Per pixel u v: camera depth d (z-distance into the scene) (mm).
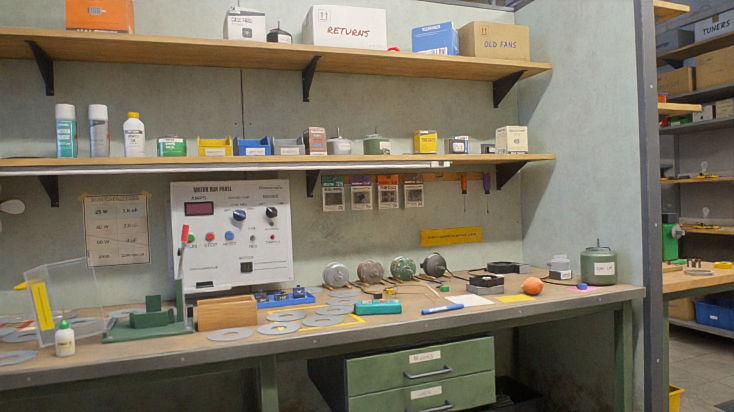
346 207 1858
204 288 1492
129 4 1445
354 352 1229
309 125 1805
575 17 1783
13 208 1444
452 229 2016
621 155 1621
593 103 1725
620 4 1590
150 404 1620
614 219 1661
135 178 1601
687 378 2837
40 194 1505
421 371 1264
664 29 3928
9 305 1476
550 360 2001
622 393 1546
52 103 1514
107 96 1569
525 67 1856
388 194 1888
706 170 3647
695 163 3754
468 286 1583
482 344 1329
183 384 1657
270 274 1606
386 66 1773
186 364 1052
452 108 2015
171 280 1642
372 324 1224
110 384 1030
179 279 1277
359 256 1877
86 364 985
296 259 1792
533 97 2030
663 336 1599
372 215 1895
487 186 2013
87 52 1453
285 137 1775
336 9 1603
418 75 1924
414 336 1281
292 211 1786
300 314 1348
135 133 1457
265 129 1749
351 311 1366
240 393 1724
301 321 1282
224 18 1696
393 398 1237
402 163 1672
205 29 1674
